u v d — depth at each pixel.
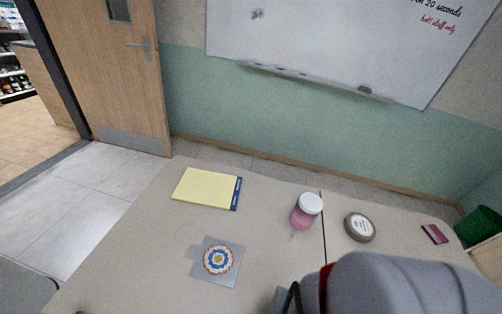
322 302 0.104
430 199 1.916
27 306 0.601
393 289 0.059
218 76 1.538
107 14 0.977
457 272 0.069
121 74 1.230
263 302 0.365
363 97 1.413
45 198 1.147
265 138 1.855
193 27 1.312
